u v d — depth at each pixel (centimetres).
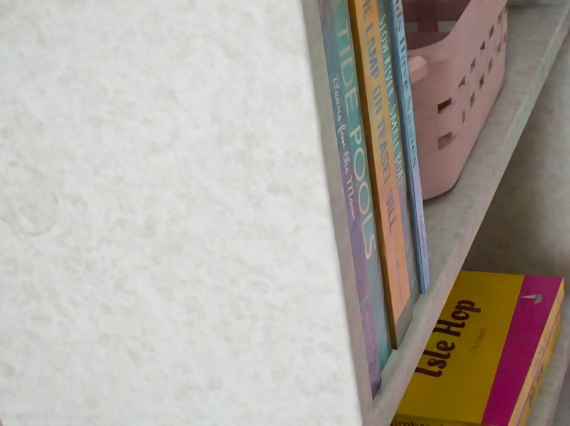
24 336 45.6
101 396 45.6
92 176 40.7
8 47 39.4
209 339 42.3
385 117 45.1
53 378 46.1
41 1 38.1
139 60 37.8
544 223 94.0
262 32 35.8
